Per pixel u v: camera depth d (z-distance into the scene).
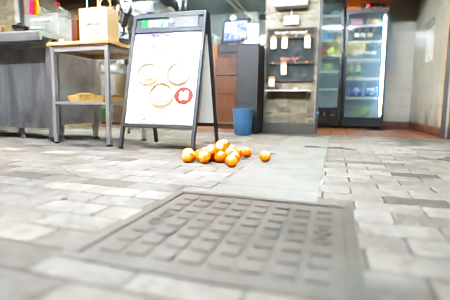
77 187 1.294
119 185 1.336
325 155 2.257
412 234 0.860
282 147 2.665
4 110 2.995
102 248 0.749
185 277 0.628
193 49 2.355
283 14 4.016
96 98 2.615
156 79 2.405
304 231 0.871
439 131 3.932
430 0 4.608
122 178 1.467
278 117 4.166
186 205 1.092
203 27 2.346
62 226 0.883
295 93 4.079
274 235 0.840
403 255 0.737
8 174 1.496
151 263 0.690
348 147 2.745
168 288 0.592
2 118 3.012
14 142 2.715
